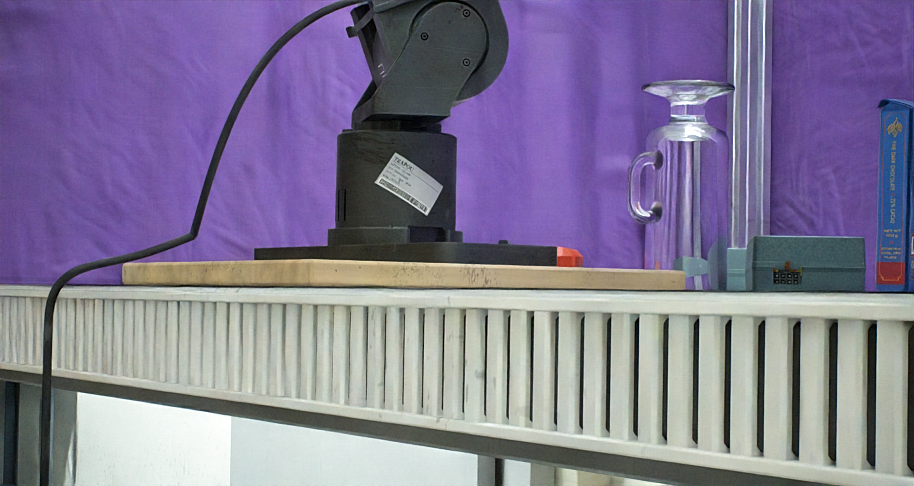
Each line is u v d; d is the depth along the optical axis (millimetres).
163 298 738
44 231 1611
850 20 1990
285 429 3277
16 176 1595
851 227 1979
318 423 702
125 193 1659
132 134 1665
